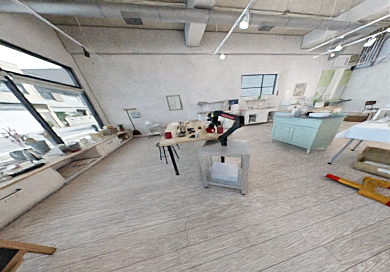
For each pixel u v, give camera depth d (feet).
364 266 1.837
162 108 11.911
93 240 2.569
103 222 2.979
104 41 8.515
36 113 5.786
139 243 2.432
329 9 8.412
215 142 3.796
